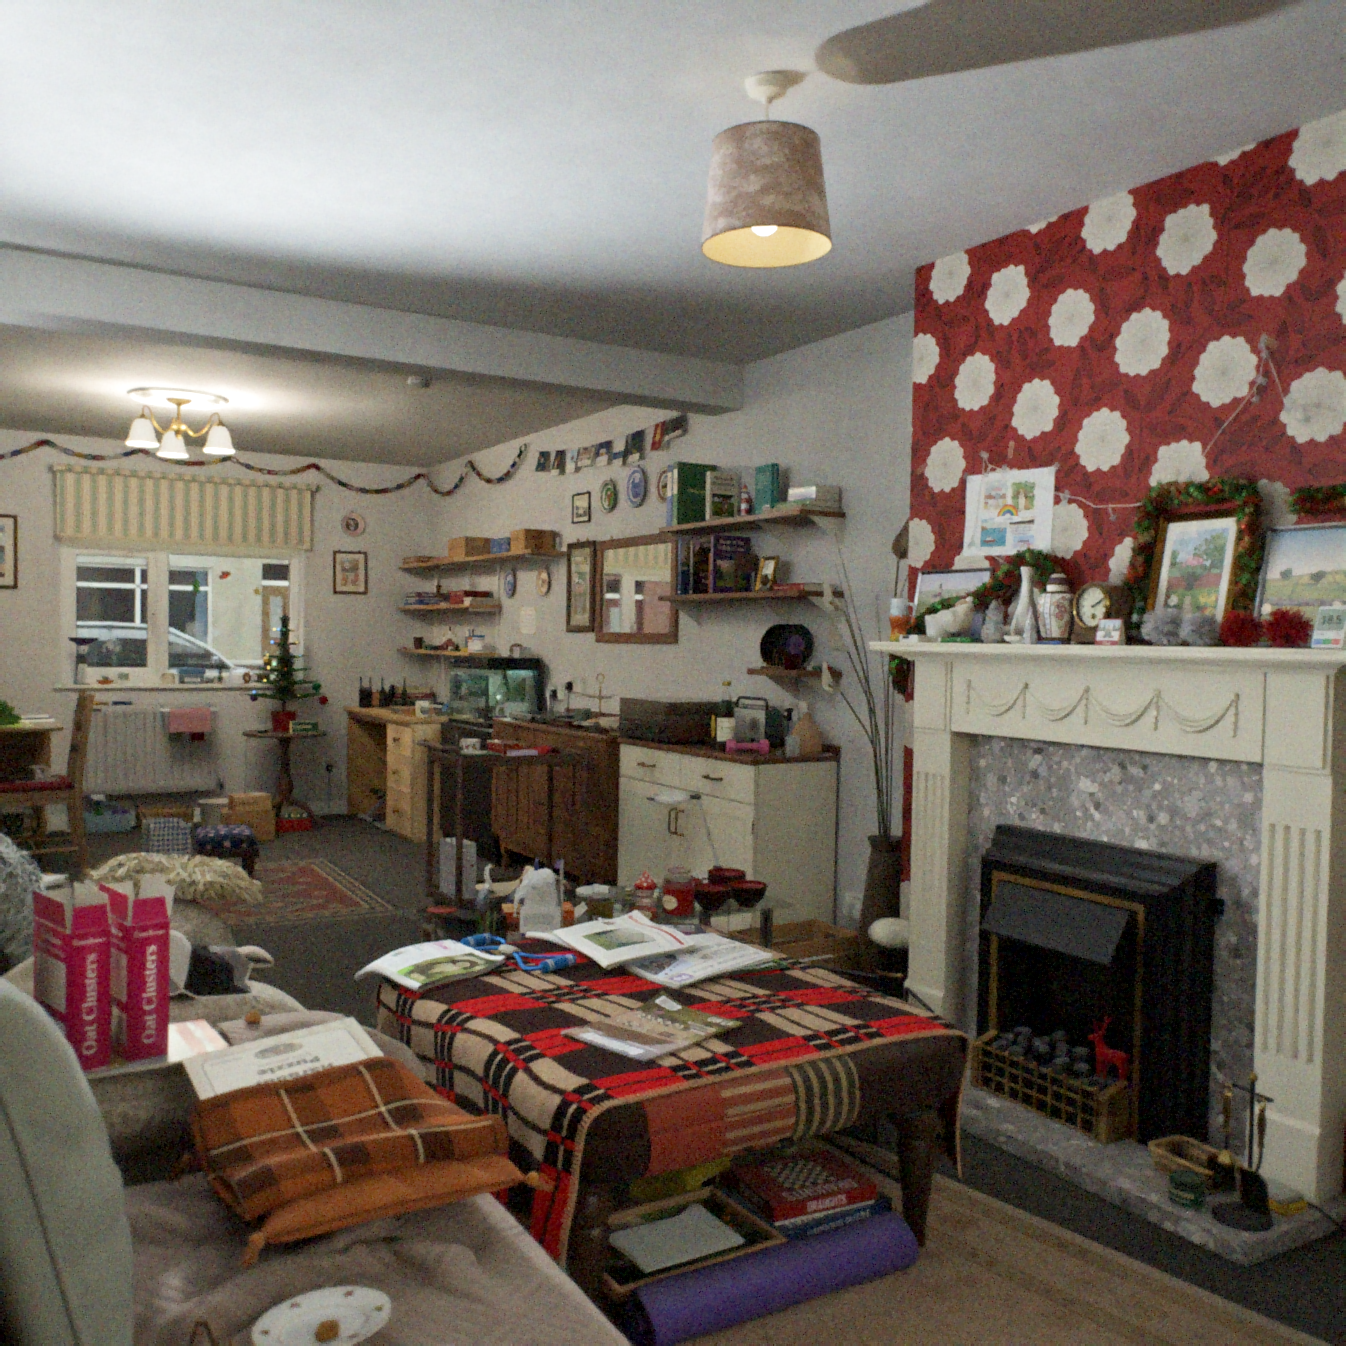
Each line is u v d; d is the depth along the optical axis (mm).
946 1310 2234
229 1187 1480
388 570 8430
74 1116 1185
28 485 7273
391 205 3328
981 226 3411
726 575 5065
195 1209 1594
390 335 4387
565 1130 1991
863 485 4514
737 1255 2305
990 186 3113
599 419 6317
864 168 3009
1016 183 3089
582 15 2294
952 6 2238
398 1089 1656
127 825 7439
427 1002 2557
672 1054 2198
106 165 3077
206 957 2172
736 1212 2493
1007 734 3342
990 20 2286
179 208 3381
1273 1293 2327
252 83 2603
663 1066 2136
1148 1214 2606
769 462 5025
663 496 5733
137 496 7522
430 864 5269
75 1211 1164
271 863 6480
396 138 2878
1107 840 3155
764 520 4741
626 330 4632
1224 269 2886
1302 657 2508
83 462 7421
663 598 5330
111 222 3507
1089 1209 2661
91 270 3879
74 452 7355
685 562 5256
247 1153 1522
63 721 7418
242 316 4121
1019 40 2359
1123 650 2889
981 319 3560
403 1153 1506
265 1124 1565
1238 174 2855
